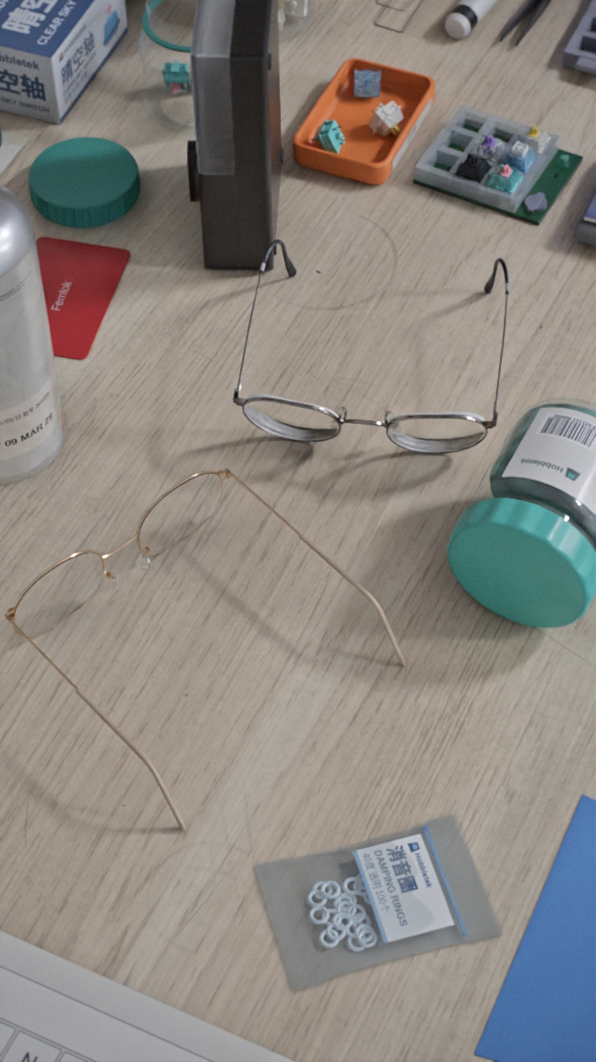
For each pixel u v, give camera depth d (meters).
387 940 0.795
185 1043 0.773
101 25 1.147
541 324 1.026
